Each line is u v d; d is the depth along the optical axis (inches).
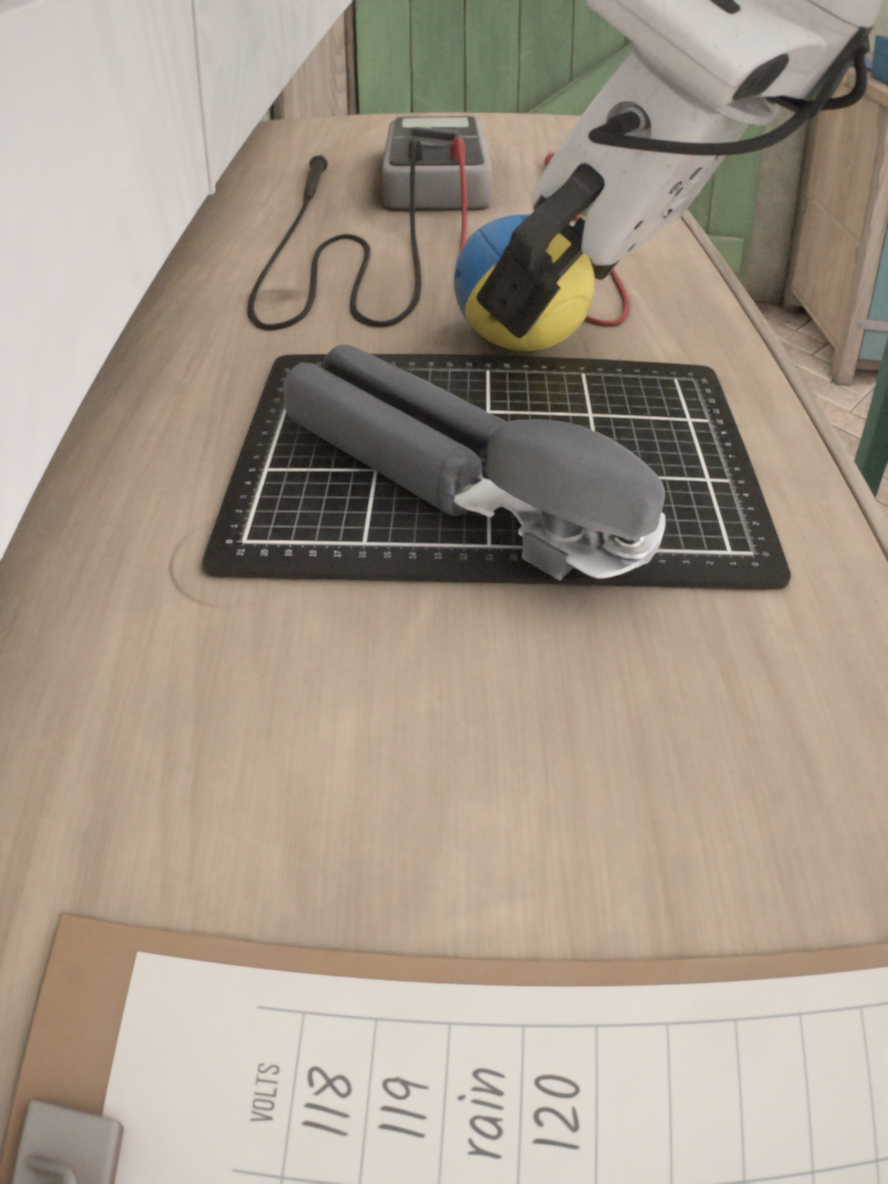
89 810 11.04
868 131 69.85
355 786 11.41
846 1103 7.78
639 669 12.80
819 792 11.10
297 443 16.72
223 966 9.37
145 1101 8.07
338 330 20.37
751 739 11.81
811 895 9.97
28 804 11.06
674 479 15.82
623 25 10.51
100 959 9.35
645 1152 7.66
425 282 22.27
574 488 12.60
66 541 15.03
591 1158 7.66
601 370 18.63
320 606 13.81
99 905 10.02
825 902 9.88
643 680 12.65
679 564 14.18
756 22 10.35
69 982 9.09
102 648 13.17
